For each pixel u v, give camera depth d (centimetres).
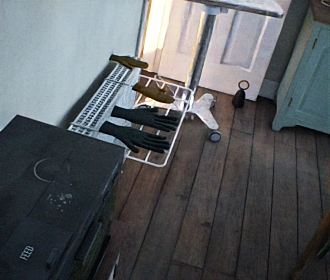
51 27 108.3
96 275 97.0
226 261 194.4
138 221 205.0
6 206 68.4
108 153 83.9
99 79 169.9
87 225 71.0
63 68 126.3
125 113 141.8
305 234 216.7
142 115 141.2
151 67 323.9
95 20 142.0
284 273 194.0
